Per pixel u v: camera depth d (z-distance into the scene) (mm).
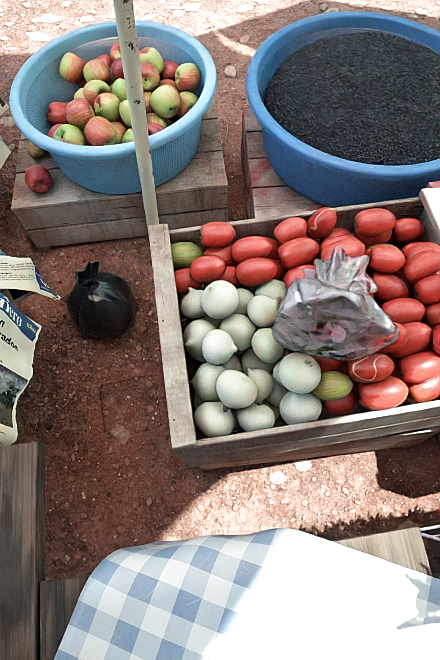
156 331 1345
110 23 1288
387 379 756
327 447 1036
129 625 431
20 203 1286
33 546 467
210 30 1972
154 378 1279
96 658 422
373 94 1151
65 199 1286
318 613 434
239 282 911
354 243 816
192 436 732
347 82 1177
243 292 879
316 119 1163
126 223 1398
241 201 1543
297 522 1112
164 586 443
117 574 450
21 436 1223
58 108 1272
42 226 1364
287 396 796
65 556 1091
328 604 437
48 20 2040
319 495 1138
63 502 1148
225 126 1702
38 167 1248
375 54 1214
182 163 1274
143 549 492
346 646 421
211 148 1355
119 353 1316
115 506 1142
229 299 816
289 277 864
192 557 458
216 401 853
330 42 1273
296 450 1028
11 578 454
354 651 419
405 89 1150
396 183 1118
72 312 1277
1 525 476
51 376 1292
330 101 1167
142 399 1259
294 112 1190
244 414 778
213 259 861
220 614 434
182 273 907
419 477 1151
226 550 462
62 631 433
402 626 426
